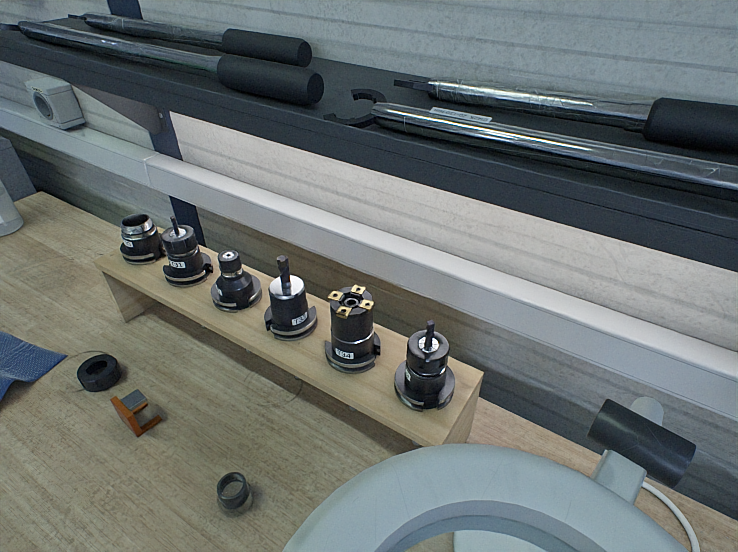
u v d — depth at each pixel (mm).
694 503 533
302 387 655
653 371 523
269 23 603
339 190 692
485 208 573
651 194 318
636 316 543
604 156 321
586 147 326
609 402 191
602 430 186
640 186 327
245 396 644
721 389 492
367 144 382
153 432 602
